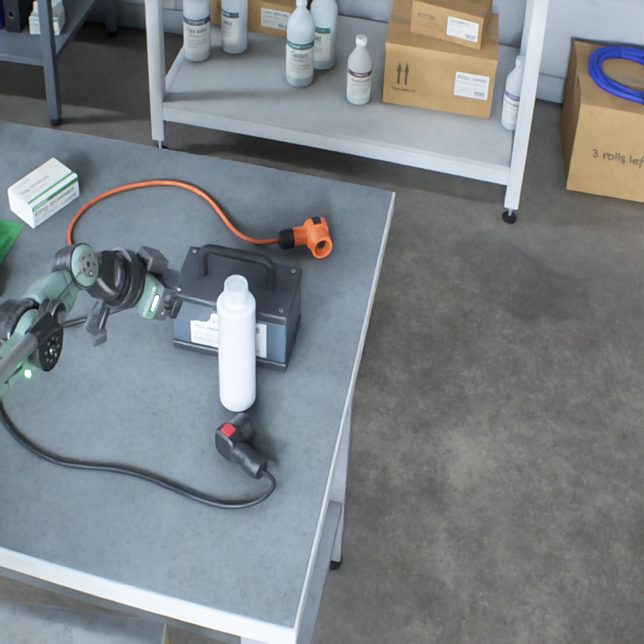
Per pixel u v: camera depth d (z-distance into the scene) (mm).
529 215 3022
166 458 1327
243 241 1618
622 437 2464
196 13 3087
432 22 2972
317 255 1592
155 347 1457
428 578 2179
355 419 2469
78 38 3587
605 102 2961
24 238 1601
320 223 1595
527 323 2716
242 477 1313
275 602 1193
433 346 2643
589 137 3003
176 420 1370
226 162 1753
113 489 1289
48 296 1035
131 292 1125
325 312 1521
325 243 1605
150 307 1141
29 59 3104
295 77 3090
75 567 1208
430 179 3113
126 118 3260
